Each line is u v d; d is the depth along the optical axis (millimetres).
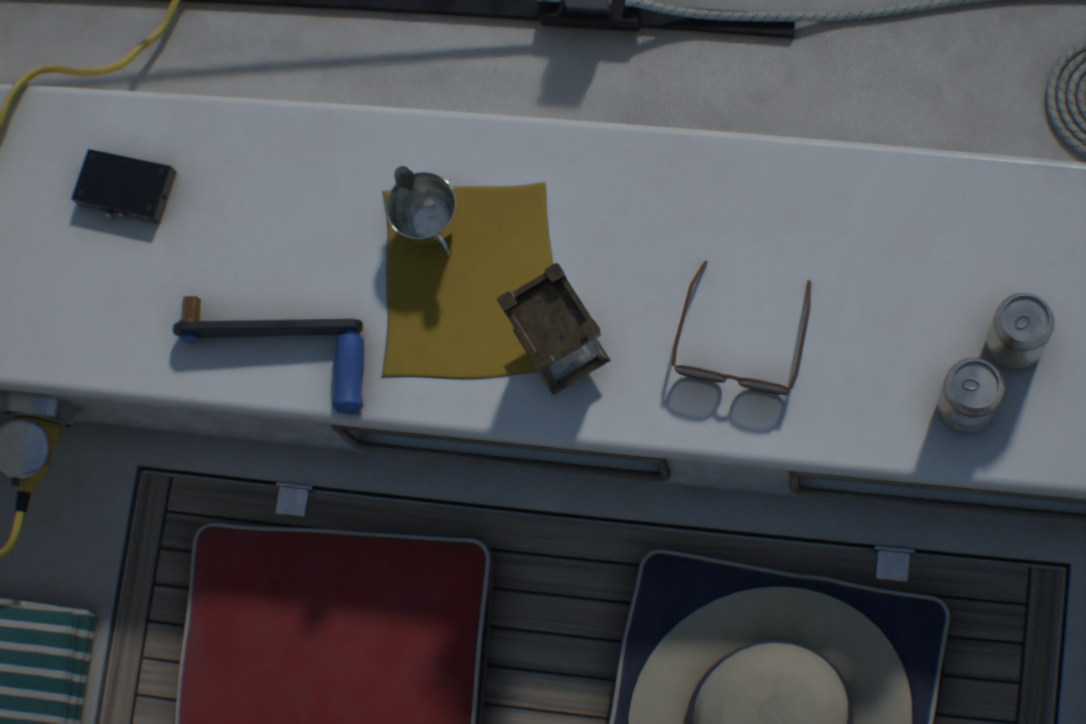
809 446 2098
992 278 2120
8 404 2334
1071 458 2056
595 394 2146
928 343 2111
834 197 2169
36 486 2346
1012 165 2151
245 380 2205
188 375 2216
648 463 2316
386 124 2266
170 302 2243
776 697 2130
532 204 2214
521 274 2194
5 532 2459
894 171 2168
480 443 2205
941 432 2083
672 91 2497
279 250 2242
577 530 2362
